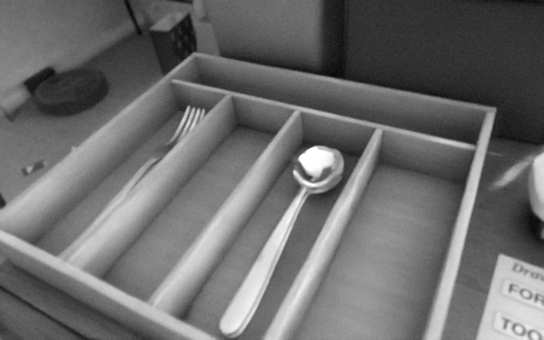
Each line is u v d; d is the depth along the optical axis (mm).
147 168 386
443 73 375
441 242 315
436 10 342
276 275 308
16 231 333
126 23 2383
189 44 1995
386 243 319
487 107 357
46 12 1962
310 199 359
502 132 394
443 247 312
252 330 279
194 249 282
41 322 305
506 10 321
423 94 399
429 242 316
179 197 376
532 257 305
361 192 345
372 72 406
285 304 247
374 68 402
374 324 274
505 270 298
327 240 282
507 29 330
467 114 365
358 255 314
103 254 314
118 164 413
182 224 352
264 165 344
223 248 318
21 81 1947
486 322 273
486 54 349
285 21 421
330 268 308
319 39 423
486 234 323
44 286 327
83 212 374
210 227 295
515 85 357
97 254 308
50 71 1998
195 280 292
